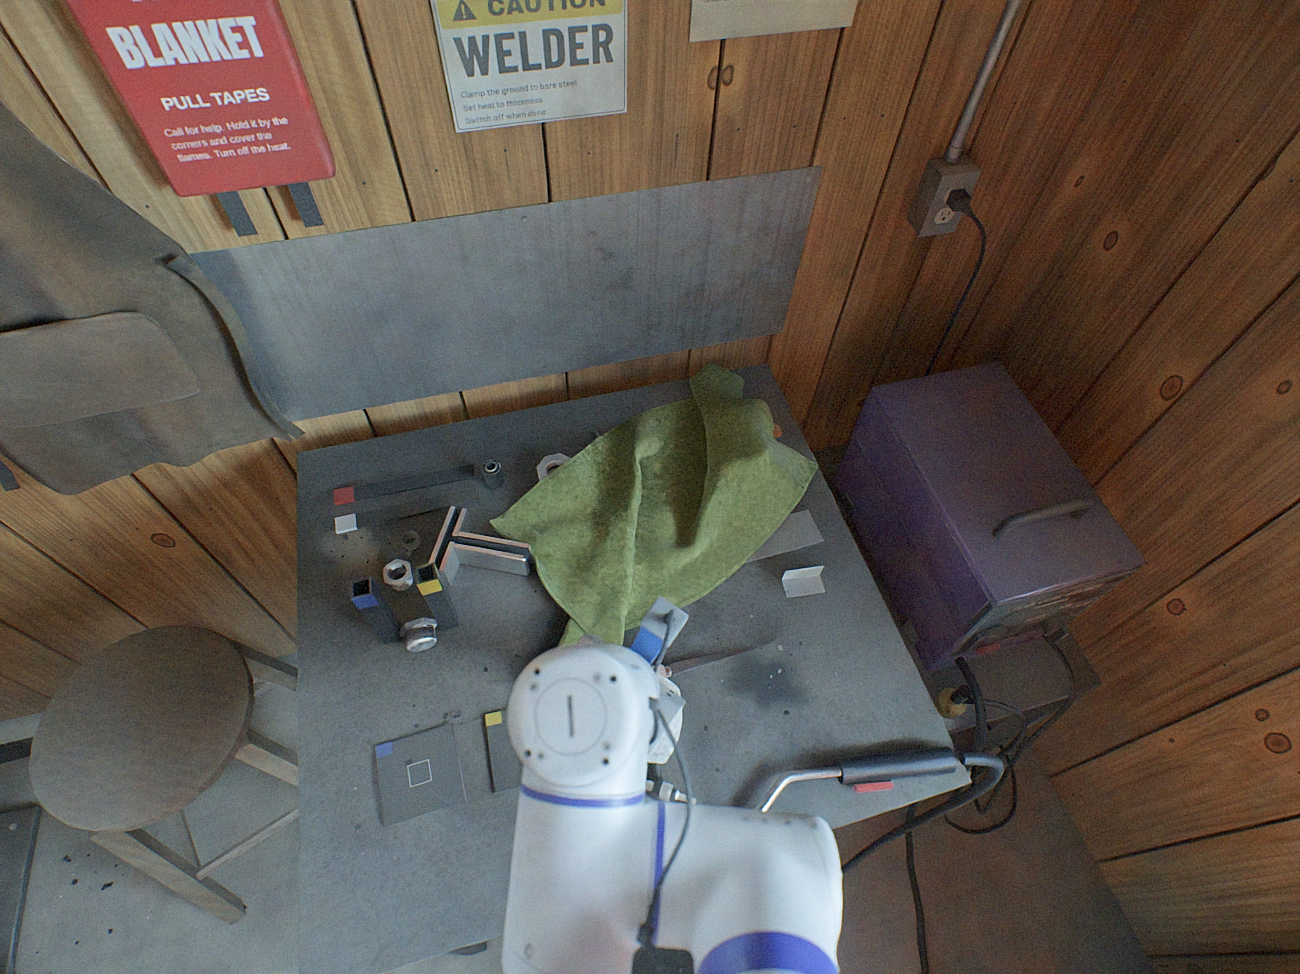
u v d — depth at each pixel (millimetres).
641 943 510
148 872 1249
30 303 886
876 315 1420
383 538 1111
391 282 1051
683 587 1077
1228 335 1117
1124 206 1247
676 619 722
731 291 1256
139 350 946
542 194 1005
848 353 1494
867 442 1306
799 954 461
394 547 1103
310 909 832
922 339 1526
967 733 1671
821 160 1087
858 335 1455
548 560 1093
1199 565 1246
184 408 1062
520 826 554
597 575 1062
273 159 826
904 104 1047
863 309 1394
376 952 811
